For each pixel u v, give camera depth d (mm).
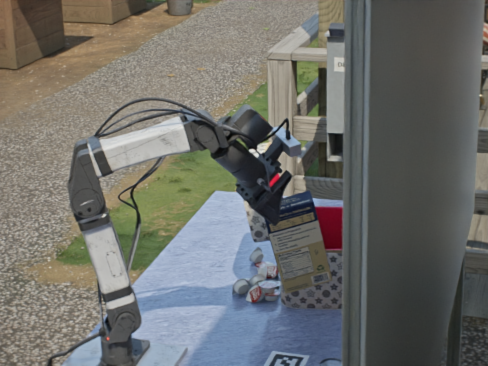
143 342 2204
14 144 6004
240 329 2296
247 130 2001
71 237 4685
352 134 1057
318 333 2270
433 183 1730
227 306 2402
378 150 1114
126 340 2074
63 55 8133
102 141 1983
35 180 5414
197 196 5142
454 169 2143
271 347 2217
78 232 4738
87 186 1952
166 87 7135
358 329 1121
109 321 2063
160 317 2359
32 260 4456
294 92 3844
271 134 2058
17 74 7587
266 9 9739
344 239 1092
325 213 2579
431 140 1648
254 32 8775
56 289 4181
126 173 5480
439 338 2079
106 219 1993
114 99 6874
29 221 4878
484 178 5276
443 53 1738
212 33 8778
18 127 6323
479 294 4046
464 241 2621
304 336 2259
